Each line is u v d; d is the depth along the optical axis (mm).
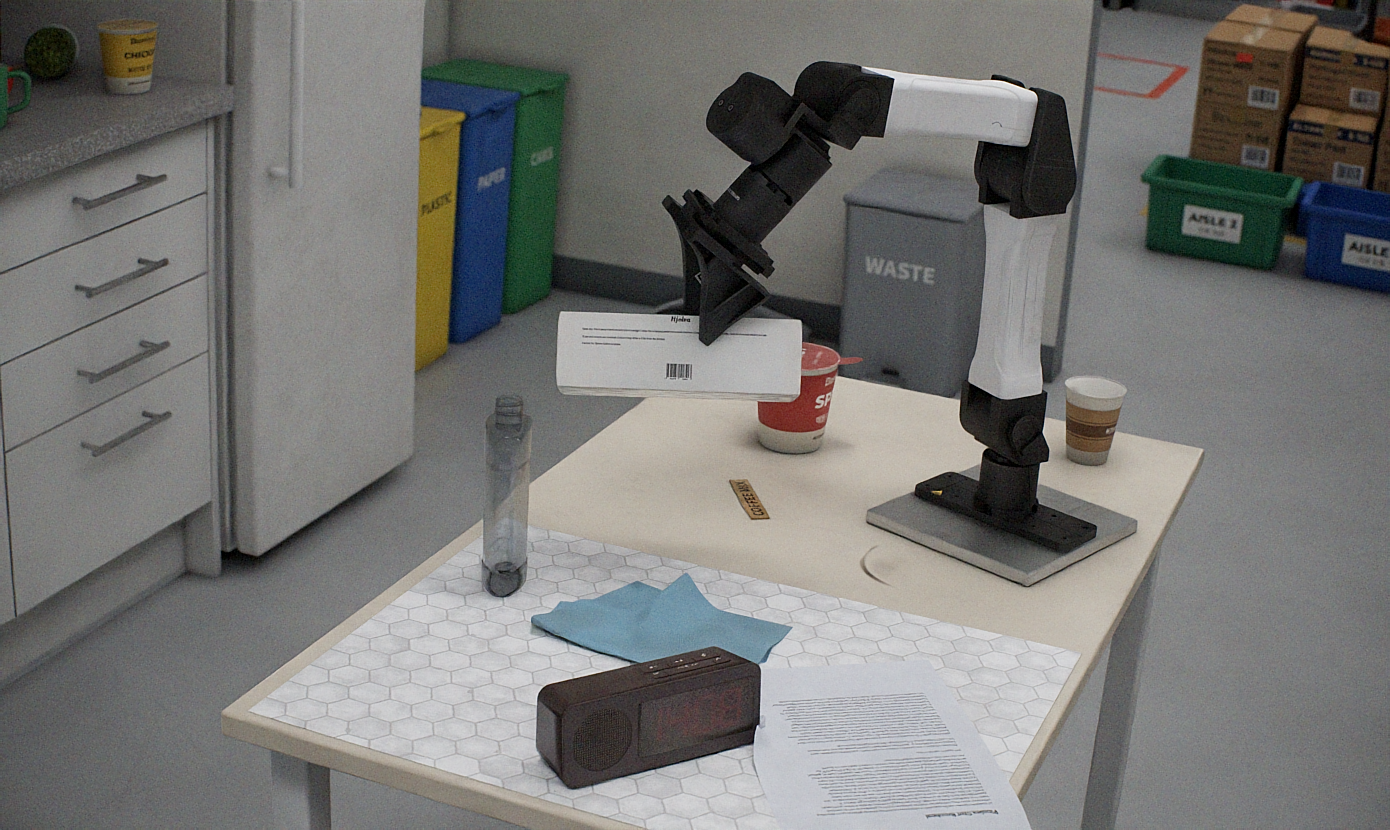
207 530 3618
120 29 3206
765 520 2236
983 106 2016
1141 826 3044
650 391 2013
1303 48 6659
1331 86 6400
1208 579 3878
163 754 3075
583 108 5115
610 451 2392
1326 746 3290
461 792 1702
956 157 4776
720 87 4955
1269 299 5601
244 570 3684
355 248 3747
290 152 3398
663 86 5013
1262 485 4334
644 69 5019
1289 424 4690
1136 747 3268
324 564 3729
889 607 2055
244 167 3402
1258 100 6298
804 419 2395
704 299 1954
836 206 4931
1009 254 2103
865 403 2585
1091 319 5328
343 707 1804
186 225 3361
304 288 3612
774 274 5048
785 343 1988
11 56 3504
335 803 2986
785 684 1892
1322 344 5260
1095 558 2189
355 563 3741
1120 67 8584
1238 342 5229
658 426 2473
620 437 2434
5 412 3014
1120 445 2501
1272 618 3732
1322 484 4357
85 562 3272
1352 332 5374
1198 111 6383
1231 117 6347
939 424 2532
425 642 1928
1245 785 3166
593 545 2150
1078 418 2414
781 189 1945
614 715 1702
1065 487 2368
